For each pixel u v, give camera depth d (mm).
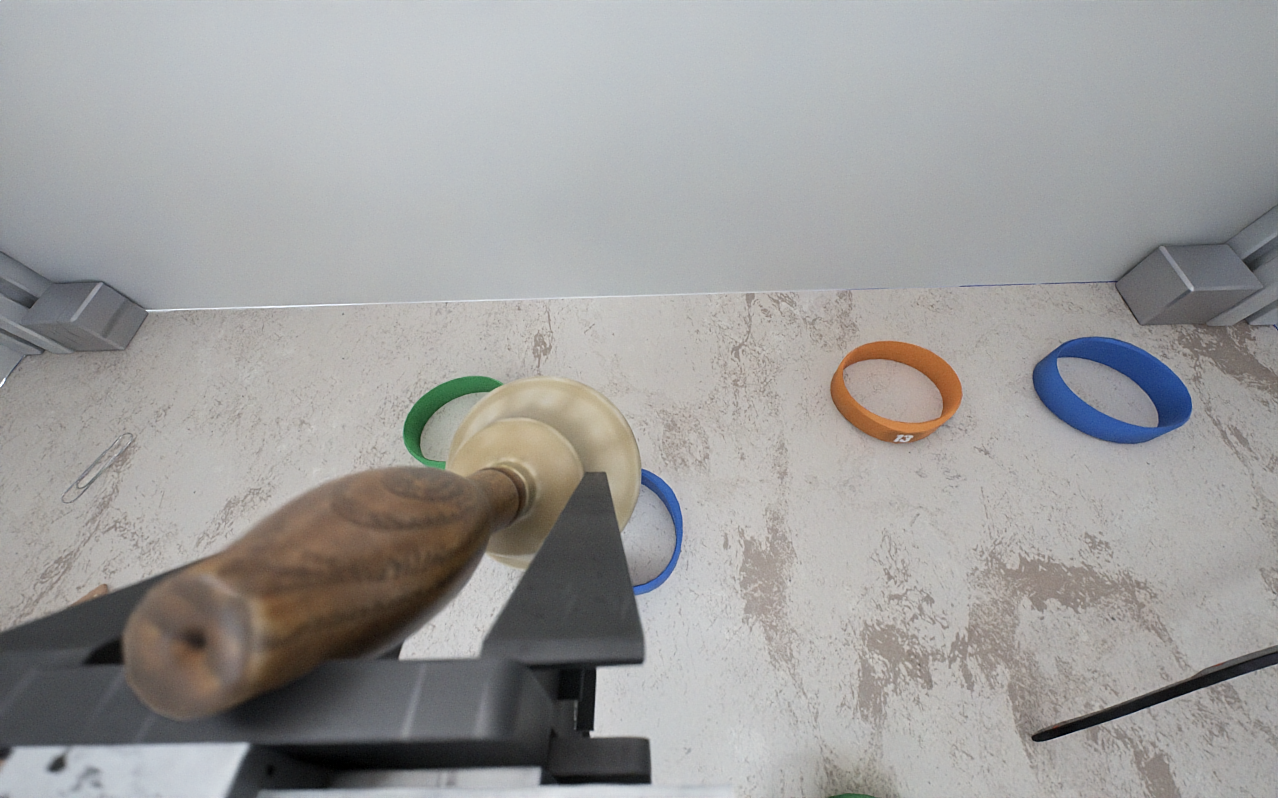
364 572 53
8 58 208
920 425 258
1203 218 274
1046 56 201
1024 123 227
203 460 297
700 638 231
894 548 246
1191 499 249
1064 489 255
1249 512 244
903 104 220
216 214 282
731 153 243
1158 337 298
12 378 340
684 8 188
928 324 314
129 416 317
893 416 283
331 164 252
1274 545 236
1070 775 198
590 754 62
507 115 227
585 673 107
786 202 268
